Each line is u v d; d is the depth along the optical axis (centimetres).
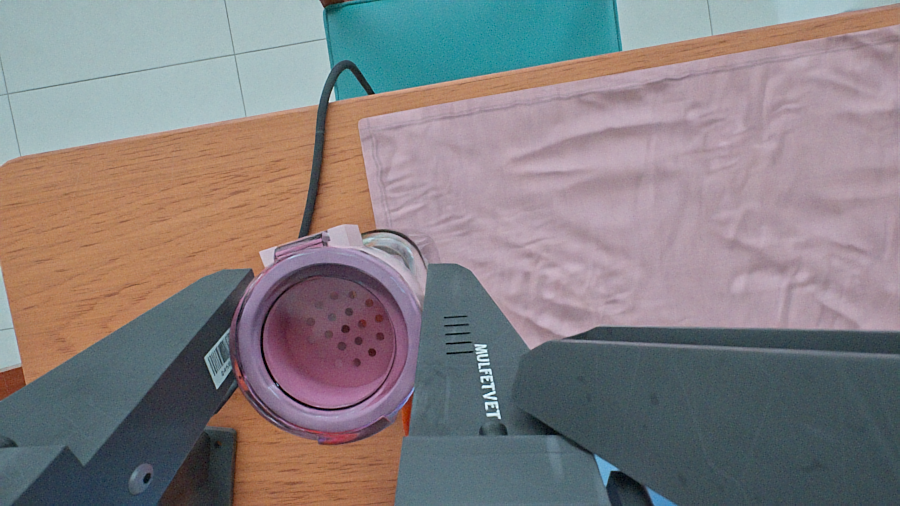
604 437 6.5
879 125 24.8
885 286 25.3
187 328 11.0
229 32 99.0
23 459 7.0
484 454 6.8
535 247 25.4
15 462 6.9
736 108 24.9
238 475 26.4
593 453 6.7
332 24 54.4
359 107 25.3
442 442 7.1
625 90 24.9
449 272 13.2
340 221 25.6
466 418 8.2
